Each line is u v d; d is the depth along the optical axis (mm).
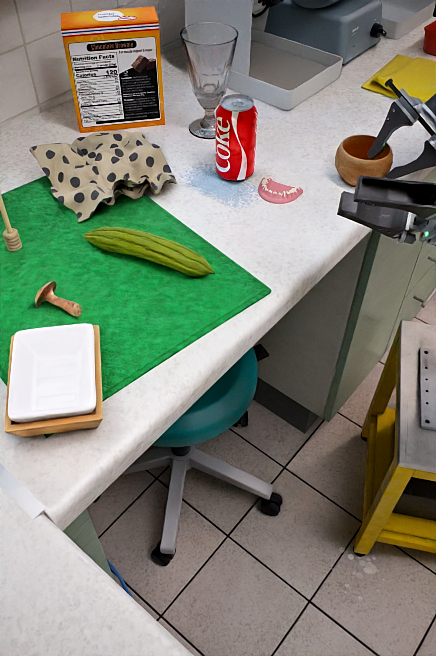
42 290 694
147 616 492
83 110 978
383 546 1427
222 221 845
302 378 1483
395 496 1155
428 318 1940
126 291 742
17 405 575
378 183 590
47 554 522
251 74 1125
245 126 834
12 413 563
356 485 1536
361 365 1494
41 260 781
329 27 1147
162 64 1192
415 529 1304
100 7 1043
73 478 573
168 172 913
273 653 1268
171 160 951
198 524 1464
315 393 1484
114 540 1435
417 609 1328
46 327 635
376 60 1211
